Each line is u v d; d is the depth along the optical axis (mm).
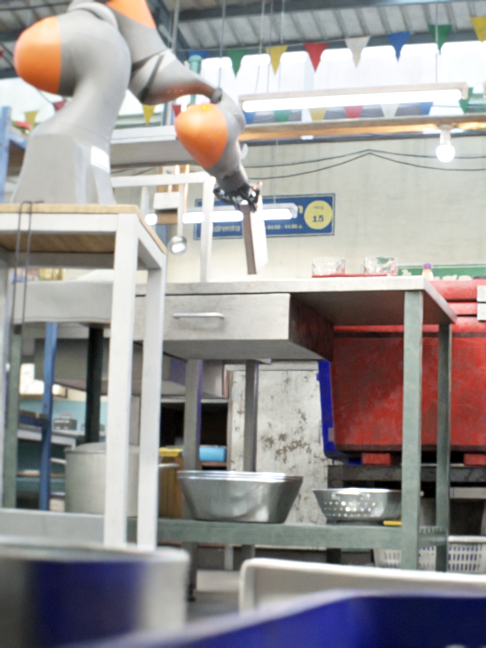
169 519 2961
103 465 2947
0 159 3144
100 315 2854
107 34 2358
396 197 9571
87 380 3352
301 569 764
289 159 9814
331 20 10091
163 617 419
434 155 9418
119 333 2121
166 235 9832
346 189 9668
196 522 2752
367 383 3283
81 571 390
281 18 10097
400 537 2636
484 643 411
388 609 416
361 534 2654
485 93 6037
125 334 2121
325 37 10394
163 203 5517
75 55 2323
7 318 2480
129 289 2135
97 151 2324
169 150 3660
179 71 2770
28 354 4195
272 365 5186
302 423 5099
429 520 3790
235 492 2839
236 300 2796
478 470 3195
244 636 297
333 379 3305
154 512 2402
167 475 3474
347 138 9730
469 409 3238
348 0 9715
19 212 2118
